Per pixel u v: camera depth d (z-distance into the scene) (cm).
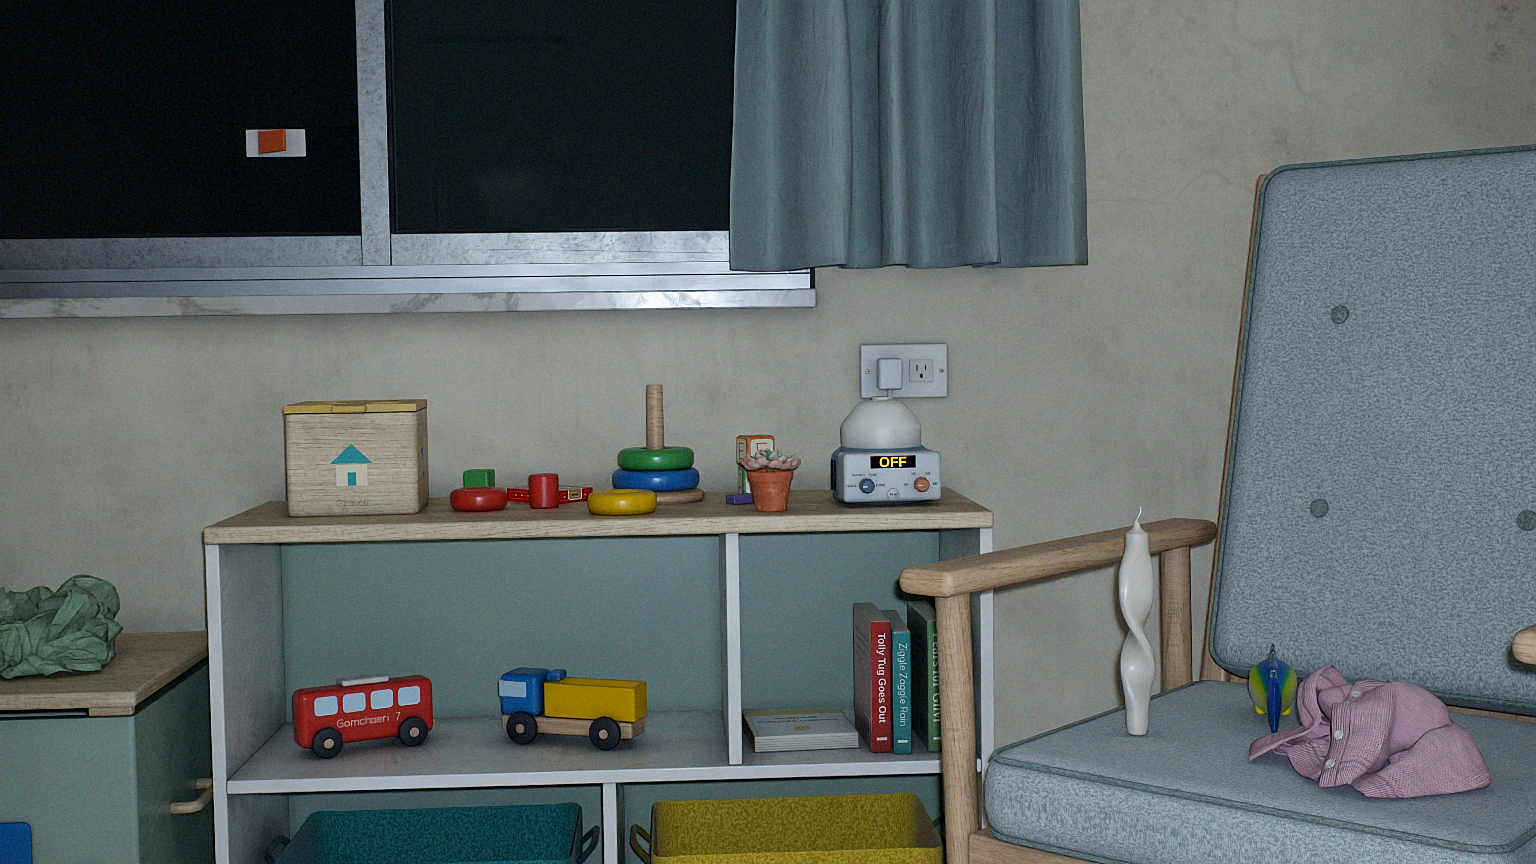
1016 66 223.9
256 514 207.3
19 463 224.3
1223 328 232.9
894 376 226.2
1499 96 233.5
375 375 226.4
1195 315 232.6
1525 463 172.4
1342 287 189.0
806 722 212.6
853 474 204.6
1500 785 145.0
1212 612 192.3
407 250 233.6
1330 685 157.0
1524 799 140.7
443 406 227.2
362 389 226.4
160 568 226.2
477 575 226.6
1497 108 233.5
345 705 207.5
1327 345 188.9
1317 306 190.5
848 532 229.3
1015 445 232.1
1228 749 158.7
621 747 209.2
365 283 232.6
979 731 202.1
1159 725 168.7
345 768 200.9
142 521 225.7
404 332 226.4
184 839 204.8
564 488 218.0
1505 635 170.5
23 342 223.5
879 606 230.1
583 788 229.0
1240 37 230.9
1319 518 185.6
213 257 235.0
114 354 224.3
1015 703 234.1
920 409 231.1
